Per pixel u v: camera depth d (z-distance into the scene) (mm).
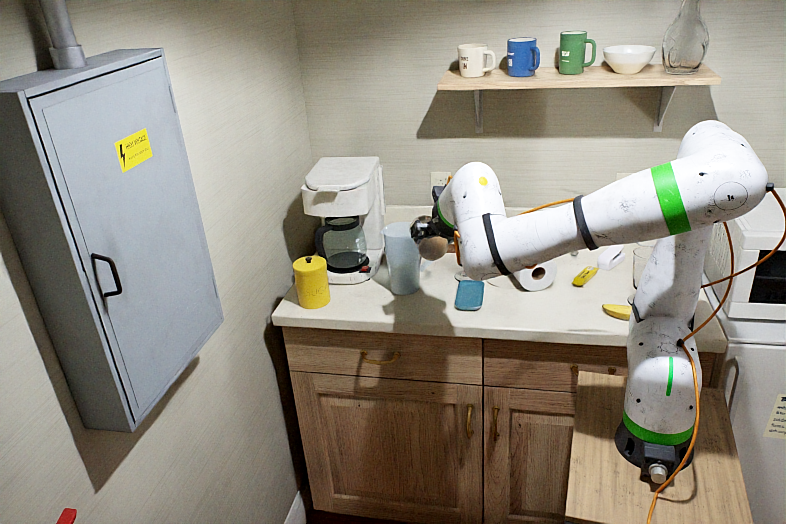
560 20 1801
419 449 1886
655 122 1873
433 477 1928
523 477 1853
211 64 1463
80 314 957
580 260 1898
